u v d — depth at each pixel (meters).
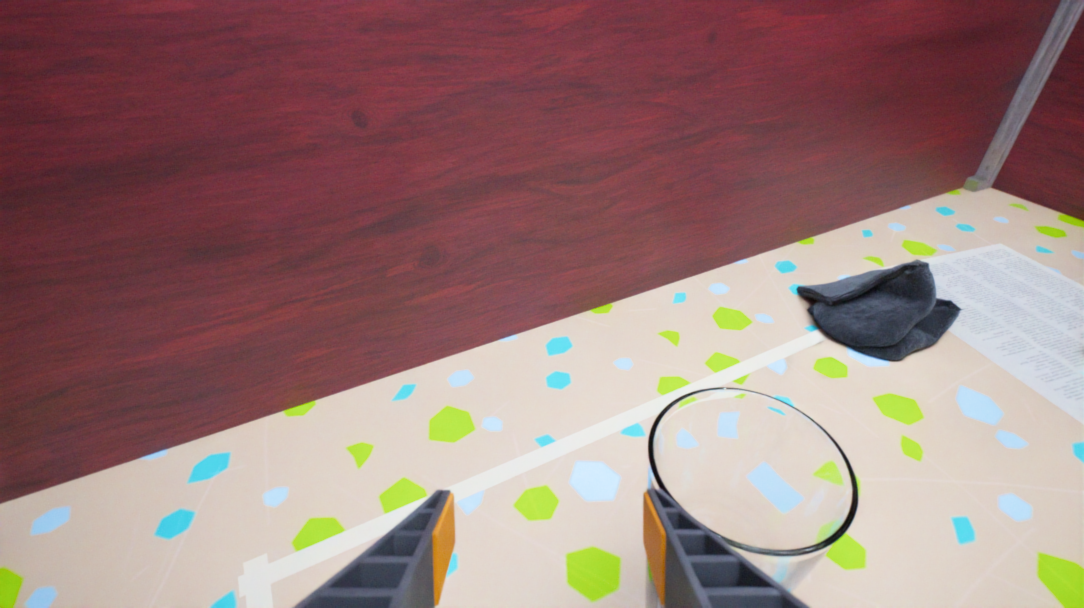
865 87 0.593
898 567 0.355
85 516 0.386
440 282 0.470
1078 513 0.385
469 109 0.400
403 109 0.379
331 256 0.411
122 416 0.402
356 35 0.341
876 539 0.370
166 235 0.351
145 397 0.402
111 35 0.289
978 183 0.794
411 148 0.396
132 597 0.341
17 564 0.358
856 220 0.727
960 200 0.783
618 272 0.566
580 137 0.458
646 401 0.472
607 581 0.348
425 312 0.479
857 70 0.572
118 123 0.310
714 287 0.610
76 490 0.403
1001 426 0.449
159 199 0.339
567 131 0.449
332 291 0.427
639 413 0.461
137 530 0.377
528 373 0.501
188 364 0.404
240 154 0.347
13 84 0.281
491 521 0.382
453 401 0.473
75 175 0.313
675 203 0.552
